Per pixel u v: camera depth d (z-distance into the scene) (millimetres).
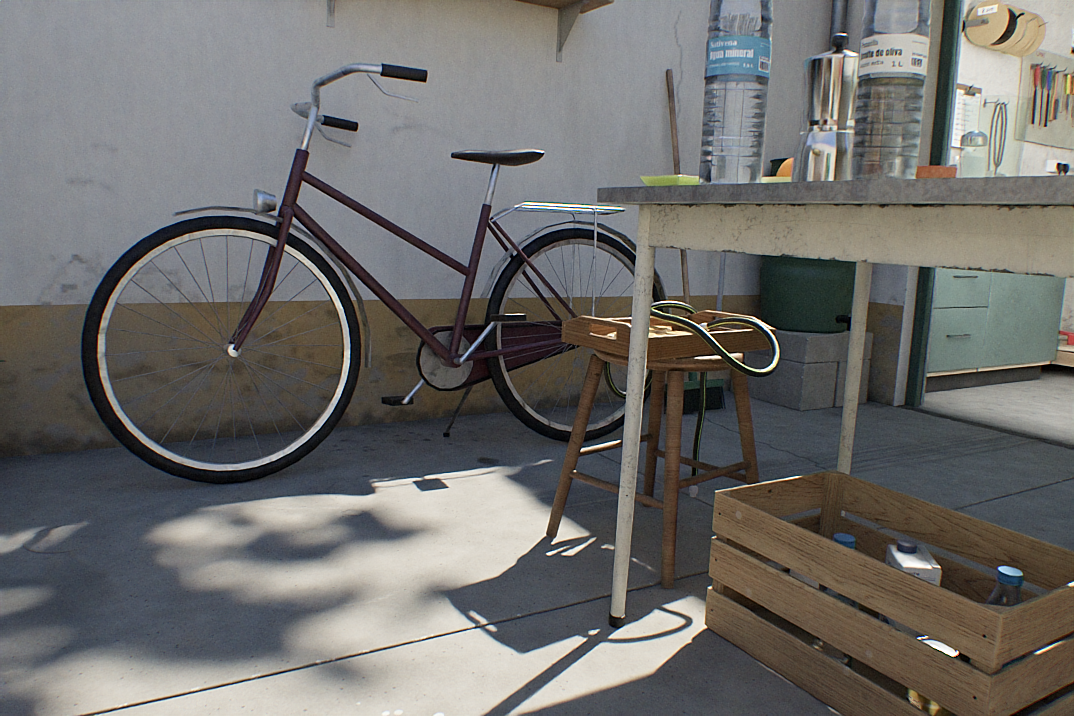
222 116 2329
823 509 1502
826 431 2854
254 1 2323
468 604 1455
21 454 2195
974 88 4052
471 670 1238
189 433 2415
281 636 1313
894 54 880
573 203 2978
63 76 2112
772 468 2377
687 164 3218
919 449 2652
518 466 2303
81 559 1562
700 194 1093
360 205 2193
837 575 1145
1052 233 750
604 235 2597
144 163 2244
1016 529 1931
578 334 1658
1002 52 4025
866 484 1444
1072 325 4958
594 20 2905
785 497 1447
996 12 3806
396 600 1458
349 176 2545
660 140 3134
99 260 2224
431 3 2592
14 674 1159
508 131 2800
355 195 2564
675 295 3289
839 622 1145
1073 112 4556
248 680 1190
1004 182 734
